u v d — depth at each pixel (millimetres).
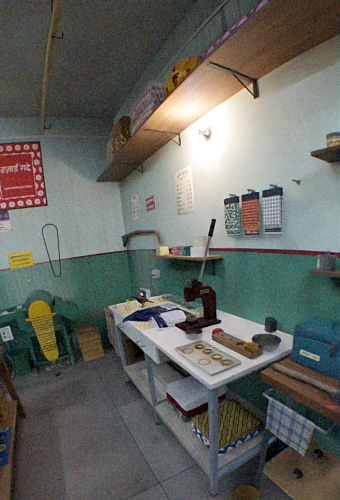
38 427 1878
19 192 2479
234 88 1062
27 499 1236
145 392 1990
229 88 1063
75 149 2641
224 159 1370
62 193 2743
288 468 1121
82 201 2896
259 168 1177
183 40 1272
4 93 1693
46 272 2929
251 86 1020
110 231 3199
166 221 2205
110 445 1690
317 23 553
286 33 631
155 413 1840
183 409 1596
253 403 1746
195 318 1510
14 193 2454
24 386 2511
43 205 2662
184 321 1592
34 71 1517
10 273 2704
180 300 2209
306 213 1034
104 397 2276
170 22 1221
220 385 994
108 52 1483
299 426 793
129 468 1489
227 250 1593
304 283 1153
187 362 1113
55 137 2476
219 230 1607
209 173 1525
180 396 1620
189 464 1498
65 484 1361
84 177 2812
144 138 1696
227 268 1642
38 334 2564
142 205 2578
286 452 1242
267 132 1056
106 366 2874
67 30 1155
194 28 1149
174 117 1389
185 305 2038
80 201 2884
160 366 2393
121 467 1498
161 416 1714
